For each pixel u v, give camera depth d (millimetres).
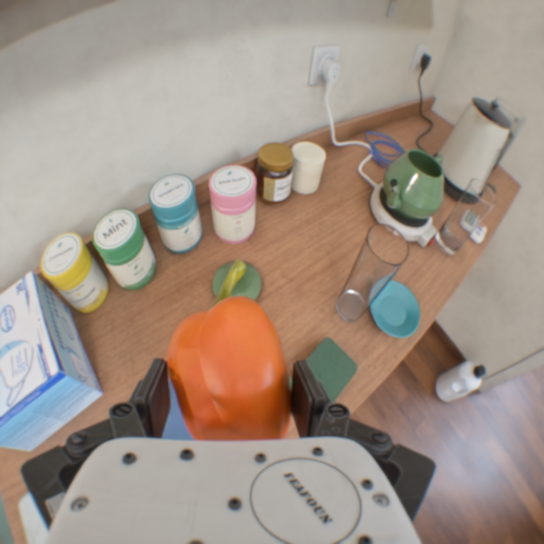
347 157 664
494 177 704
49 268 337
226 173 446
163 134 428
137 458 70
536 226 718
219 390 127
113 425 91
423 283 479
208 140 495
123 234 373
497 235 884
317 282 471
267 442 84
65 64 258
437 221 569
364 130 732
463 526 847
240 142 546
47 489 62
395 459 89
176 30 319
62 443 308
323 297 457
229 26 358
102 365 377
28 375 248
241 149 561
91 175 390
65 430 319
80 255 353
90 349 388
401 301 452
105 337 400
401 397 1205
